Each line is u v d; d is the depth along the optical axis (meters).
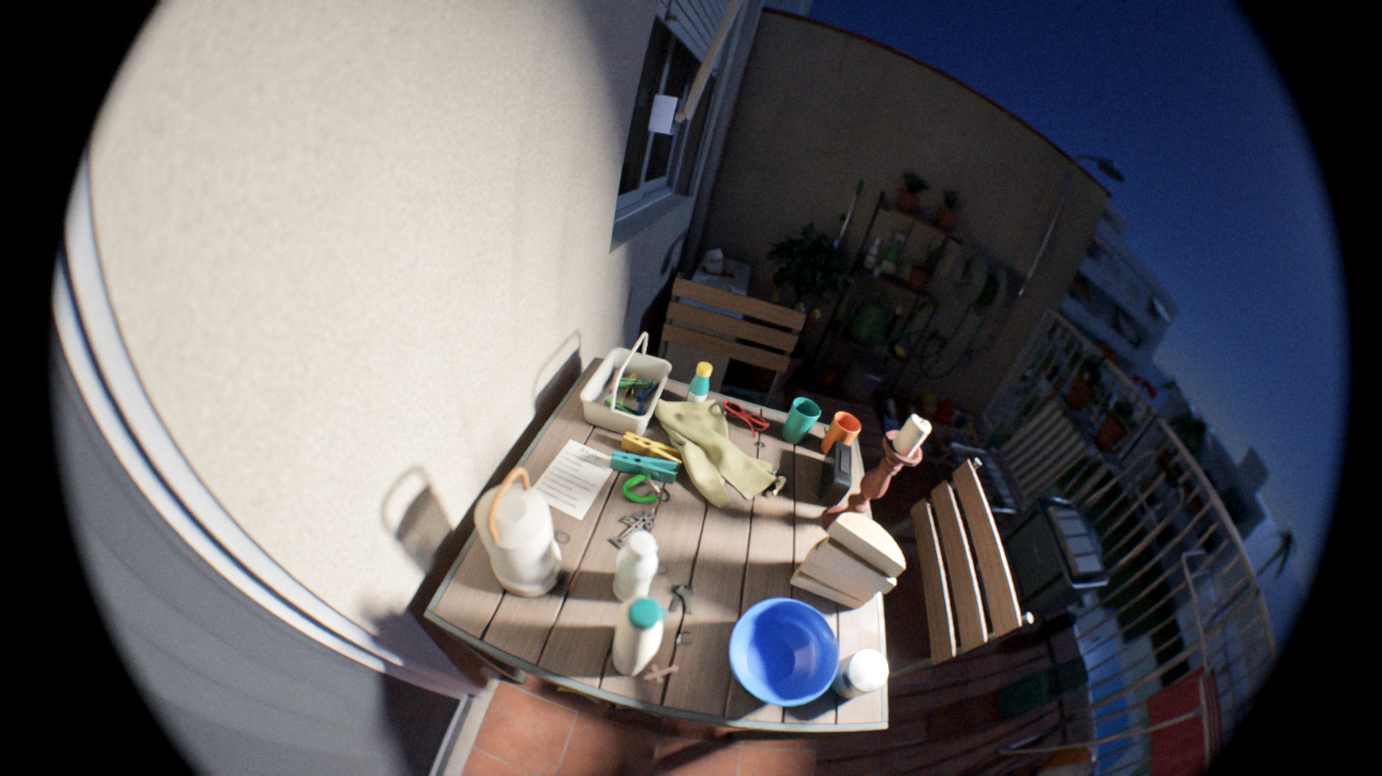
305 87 0.108
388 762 0.268
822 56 1.528
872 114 1.650
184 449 0.074
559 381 0.841
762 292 2.361
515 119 0.375
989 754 0.593
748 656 0.430
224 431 0.114
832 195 1.954
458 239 0.367
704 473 0.696
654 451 0.690
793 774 0.651
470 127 0.308
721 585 0.526
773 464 0.769
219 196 0.078
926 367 2.411
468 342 0.451
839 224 2.037
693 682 0.390
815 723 0.352
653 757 0.667
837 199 1.960
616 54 0.529
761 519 0.647
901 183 1.823
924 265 2.047
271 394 0.163
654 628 0.312
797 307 1.827
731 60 1.526
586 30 0.409
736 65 1.571
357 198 0.208
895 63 1.451
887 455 0.555
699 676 0.399
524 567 0.384
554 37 0.355
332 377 0.232
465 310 0.425
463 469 0.503
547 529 0.390
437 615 0.362
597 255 0.842
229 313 0.112
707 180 1.950
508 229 0.463
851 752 0.710
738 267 2.058
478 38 0.245
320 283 0.197
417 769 0.351
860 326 2.146
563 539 0.528
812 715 0.362
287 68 0.084
